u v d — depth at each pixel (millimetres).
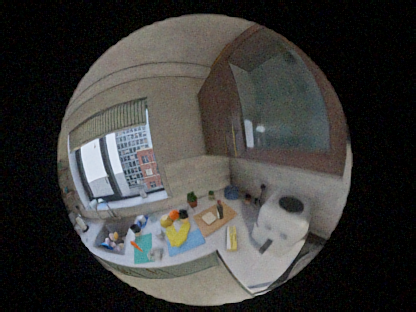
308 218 144
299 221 160
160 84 606
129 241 341
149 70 482
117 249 245
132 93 512
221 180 1050
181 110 743
